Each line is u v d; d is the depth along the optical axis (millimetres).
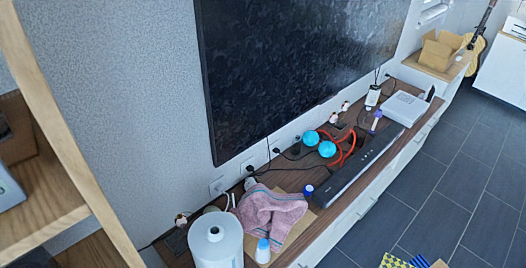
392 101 1802
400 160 1760
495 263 1544
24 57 207
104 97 702
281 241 1119
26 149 386
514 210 1831
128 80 726
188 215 1222
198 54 839
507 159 2227
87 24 588
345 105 1618
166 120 880
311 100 1312
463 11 2991
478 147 2340
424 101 1812
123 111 760
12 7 184
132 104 769
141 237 1076
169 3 697
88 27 593
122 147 815
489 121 2631
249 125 1069
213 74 818
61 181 349
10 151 382
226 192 1313
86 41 605
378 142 1508
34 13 505
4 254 274
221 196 1298
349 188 1347
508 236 1677
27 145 392
